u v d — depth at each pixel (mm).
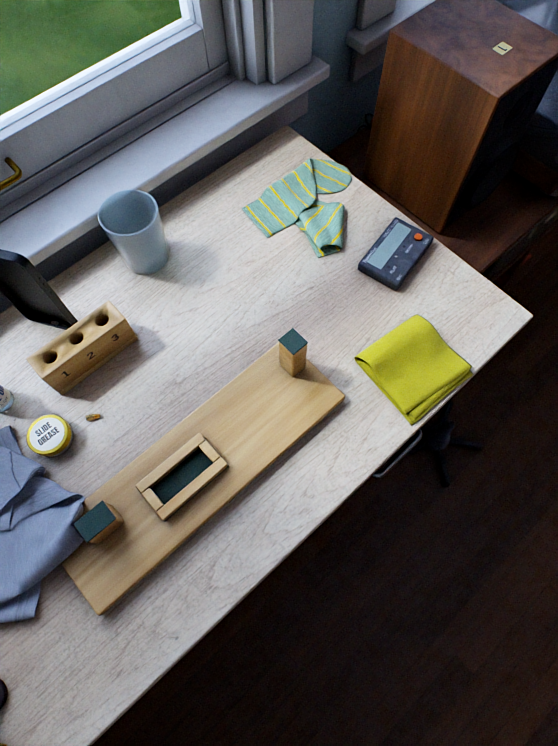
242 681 1172
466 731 1129
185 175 830
